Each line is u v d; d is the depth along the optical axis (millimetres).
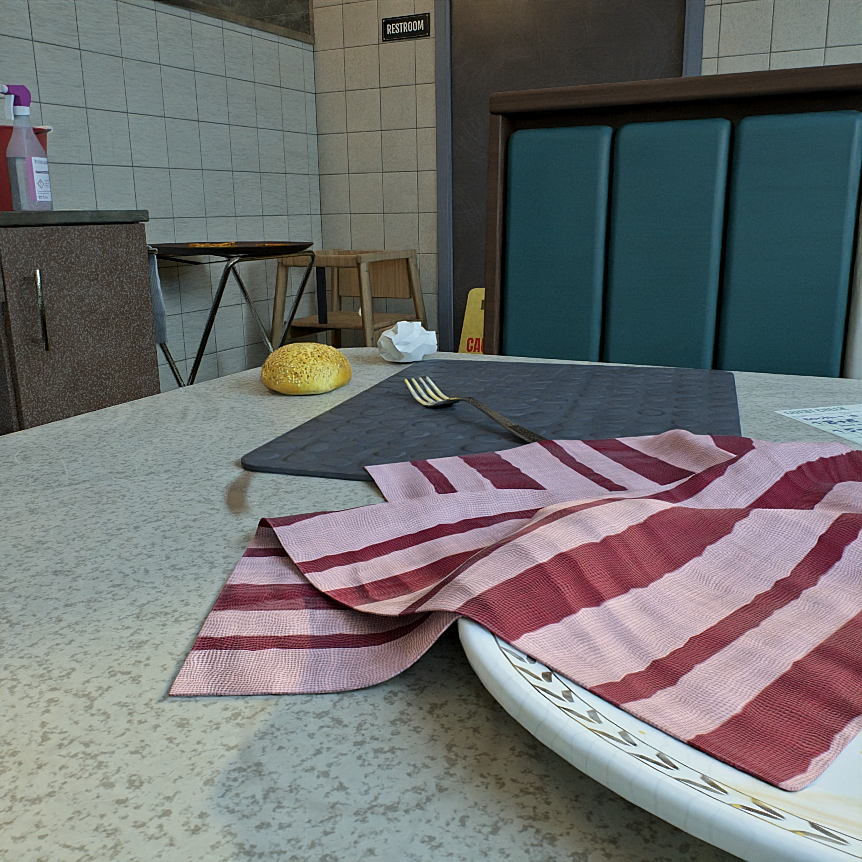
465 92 3129
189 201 2840
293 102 3280
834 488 388
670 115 1167
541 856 193
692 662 250
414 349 789
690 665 248
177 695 259
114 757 231
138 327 2062
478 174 3177
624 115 1194
